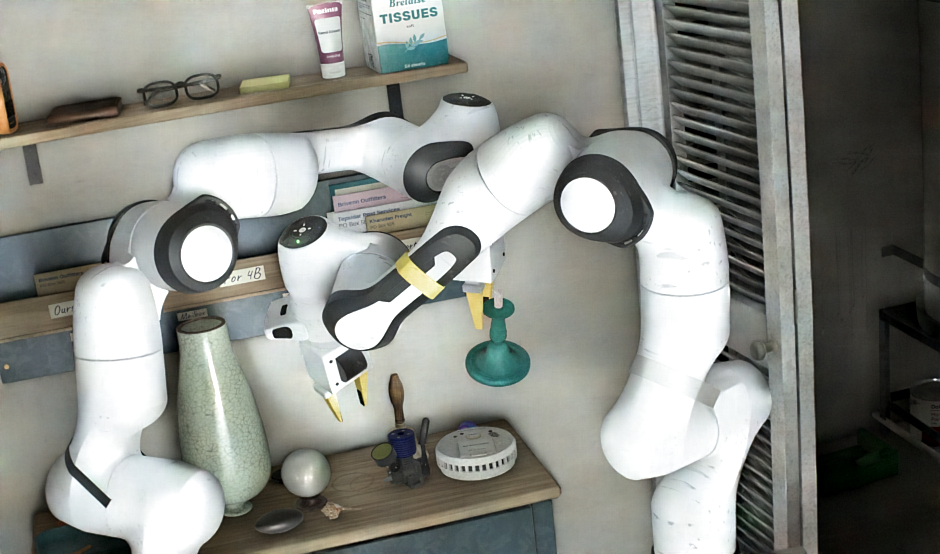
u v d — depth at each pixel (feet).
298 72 7.411
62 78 7.098
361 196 7.592
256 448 7.185
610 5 7.750
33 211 7.247
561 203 5.377
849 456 12.790
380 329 5.988
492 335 7.006
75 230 7.294
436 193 6.279
